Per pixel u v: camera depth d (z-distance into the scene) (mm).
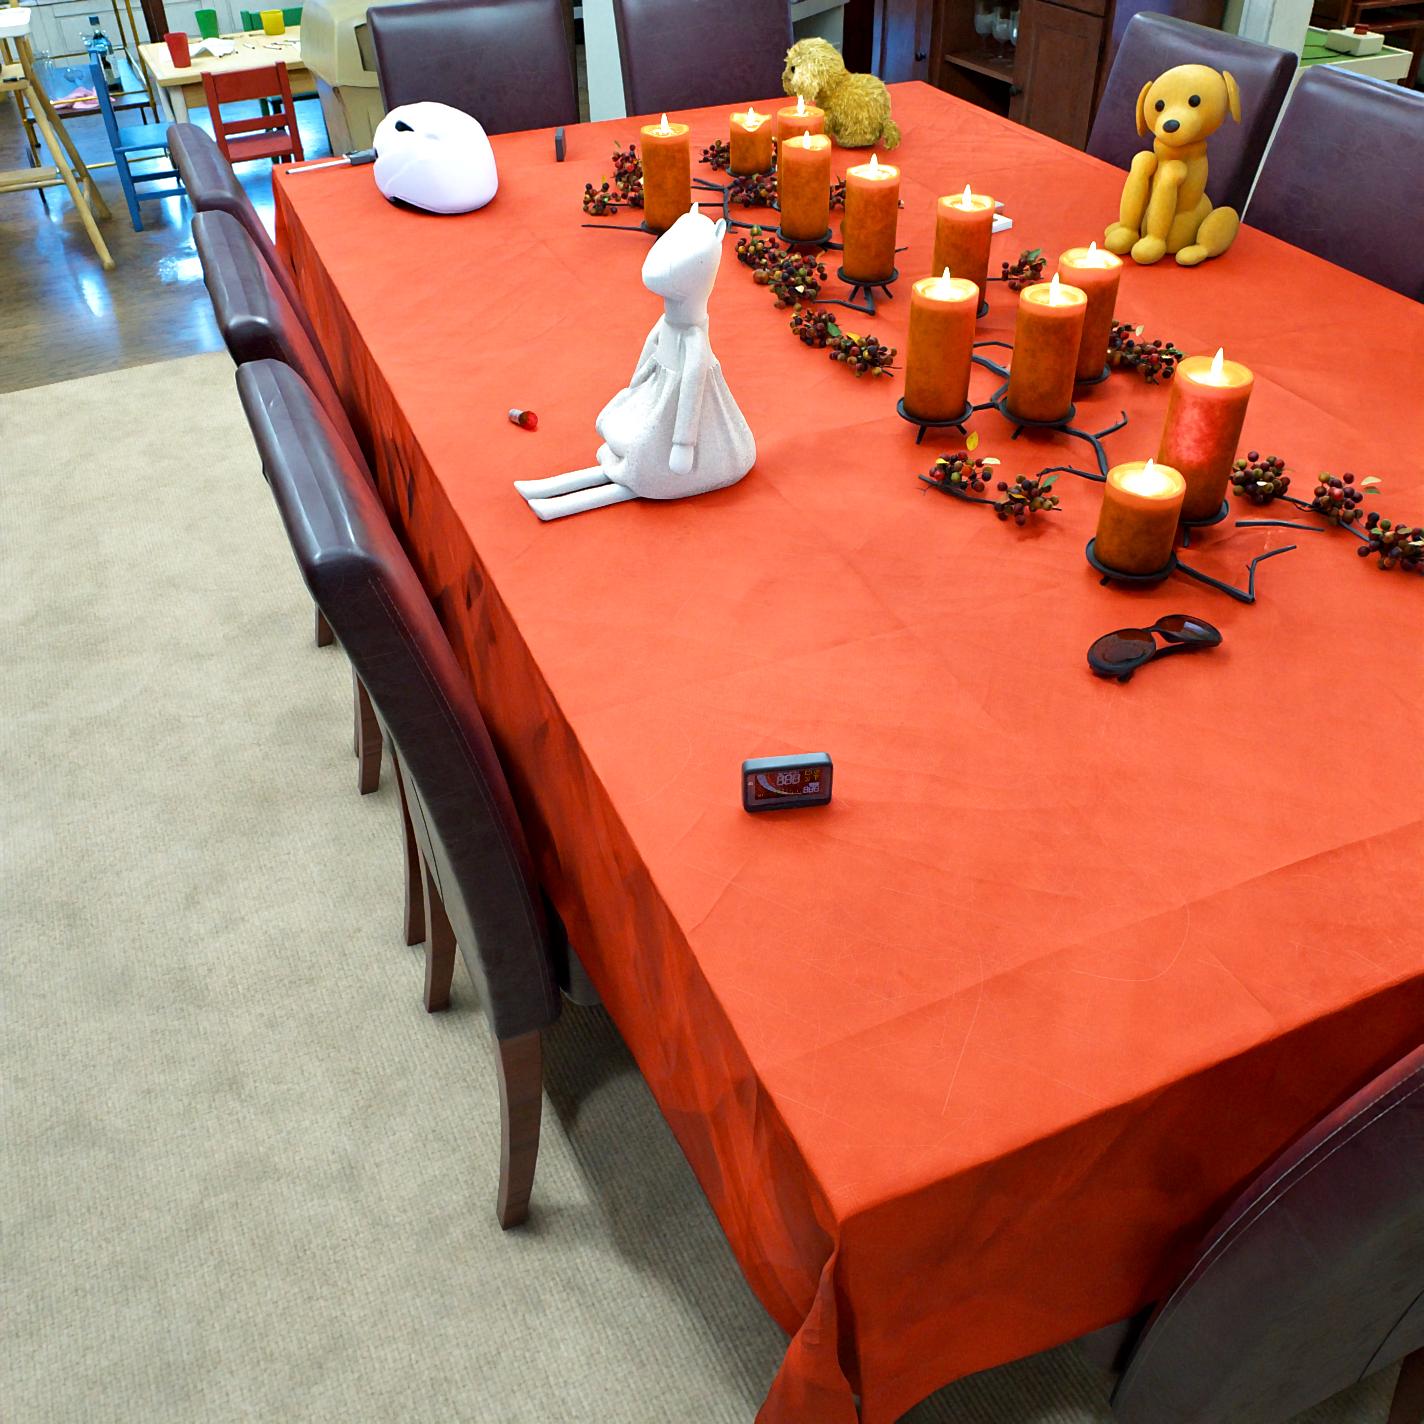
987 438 1578
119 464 3175
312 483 1056
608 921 1207
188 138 1881
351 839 2137
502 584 1340
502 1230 1595
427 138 2188
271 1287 1540
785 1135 845
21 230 4609
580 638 1265
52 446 3259
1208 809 1064
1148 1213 962
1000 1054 880
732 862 1026
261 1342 1488
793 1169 844
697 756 1126
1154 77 2430
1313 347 1778
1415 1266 889
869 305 1868
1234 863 1016
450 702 1090
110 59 4837
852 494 1476
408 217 2261
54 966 1932
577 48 6679
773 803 1065
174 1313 1515
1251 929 962
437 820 1159
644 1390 1441
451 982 1836
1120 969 935
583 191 2355
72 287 4146
